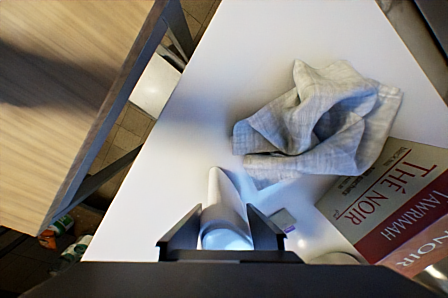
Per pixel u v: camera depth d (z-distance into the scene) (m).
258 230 0.078
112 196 1.258
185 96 0.138
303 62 0.128
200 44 0.122
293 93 0.136
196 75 0.131
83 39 0.130
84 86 0.144
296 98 0.126
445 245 0.121
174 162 0.164
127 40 0.132
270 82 0.137
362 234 0.142
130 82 0.170
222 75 0.132
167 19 0.151
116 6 0.122
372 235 0.136
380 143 0.142
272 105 0.133
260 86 0.138
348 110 0.133
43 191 0.188
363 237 0.141
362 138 0.151
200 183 0.177
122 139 1.067
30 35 0.127
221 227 0.089
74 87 0.144
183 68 0.781
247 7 0.114
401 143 0.144
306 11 0.117
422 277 0.180
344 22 0.122
